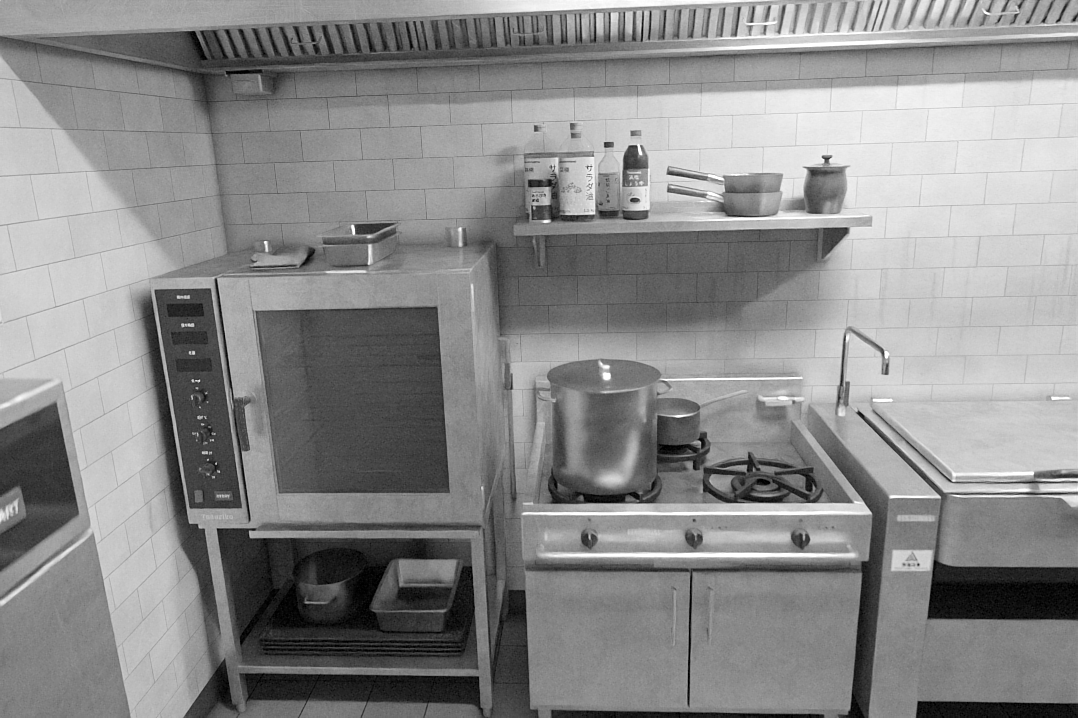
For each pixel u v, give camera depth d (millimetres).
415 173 2554
